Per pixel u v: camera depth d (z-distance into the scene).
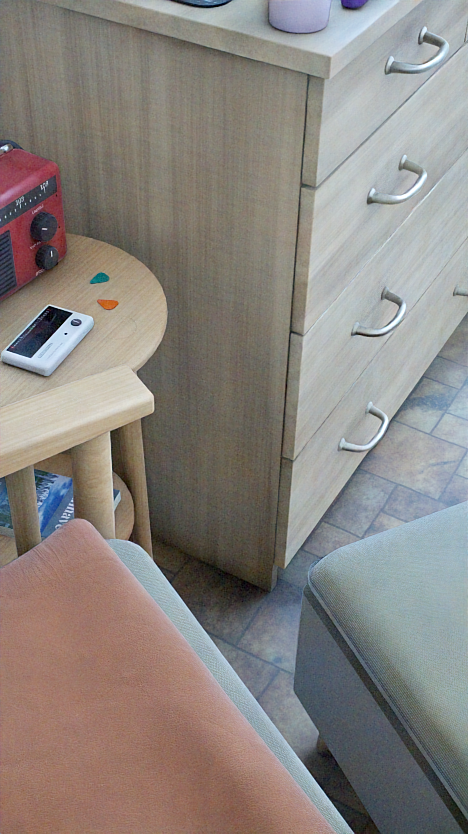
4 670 1.013
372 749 1.224
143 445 1.624
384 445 1.920
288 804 0.888
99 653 1.014
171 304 1.422
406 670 1.138
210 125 1.226
